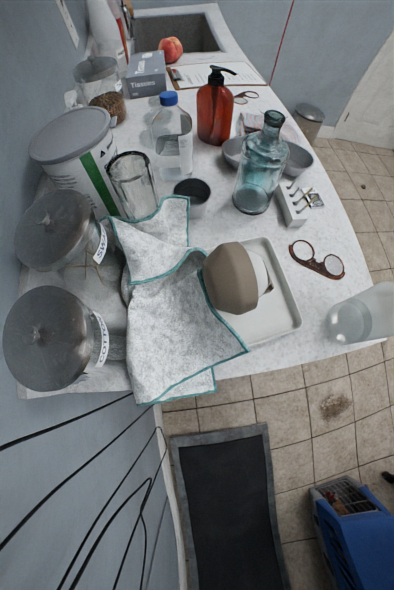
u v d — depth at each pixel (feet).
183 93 1.839
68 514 0.817
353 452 3.314
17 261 0.917
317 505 2.694
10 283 0.856
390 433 3.361
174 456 3.350
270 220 1.361
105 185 1.056
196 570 2.692
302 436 3.508
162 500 2.524
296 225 1.318
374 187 5.198
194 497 3.090
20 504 0.619
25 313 0.654
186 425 3.646
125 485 1.575
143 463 2.227
